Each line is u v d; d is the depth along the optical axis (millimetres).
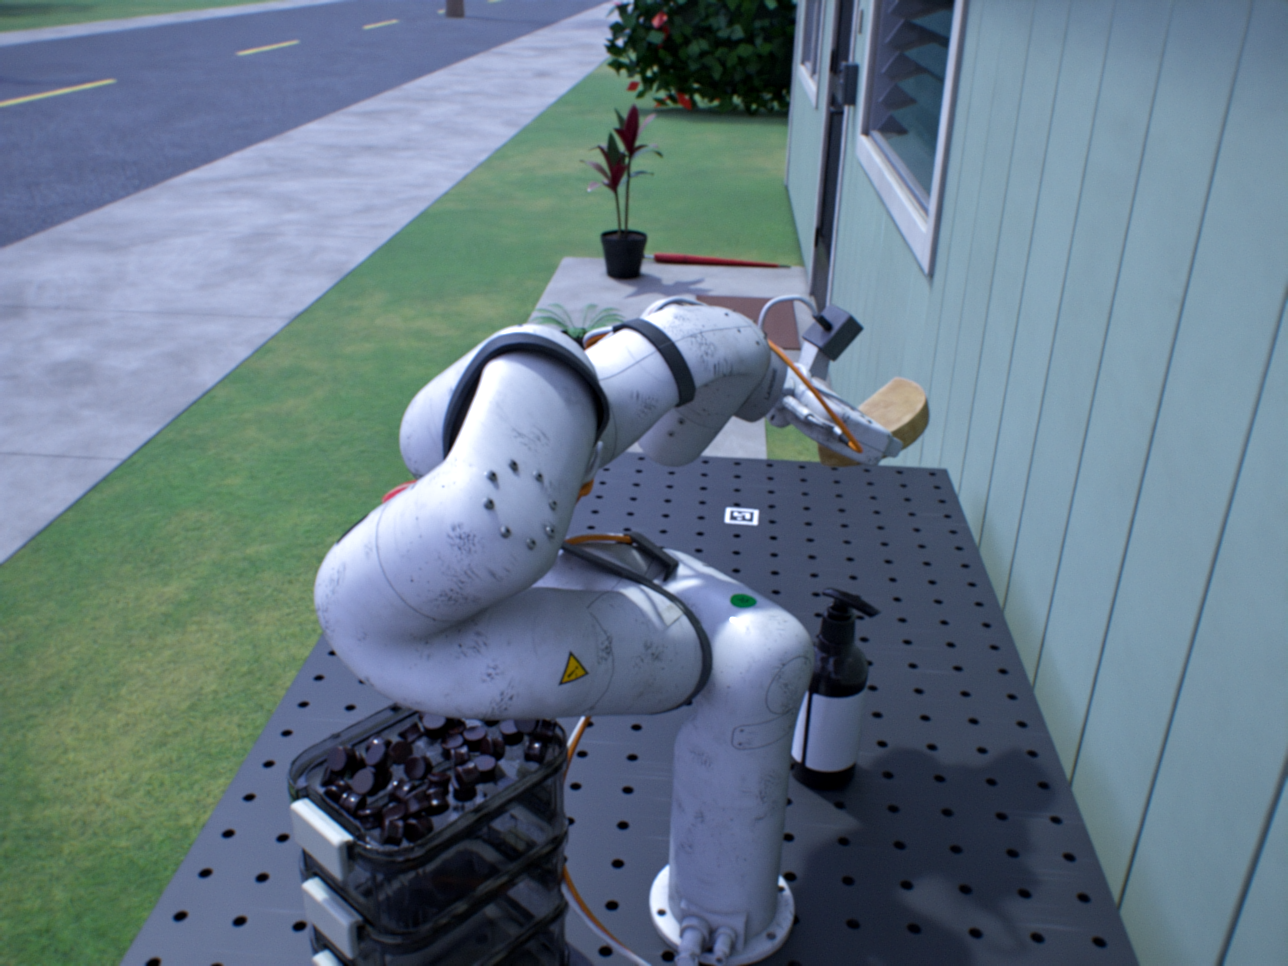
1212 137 1024
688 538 1621
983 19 1987
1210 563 984
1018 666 1347
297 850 1048
